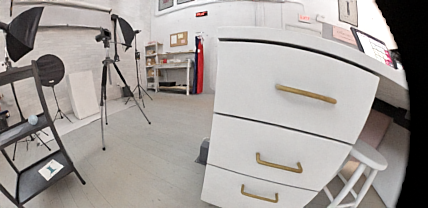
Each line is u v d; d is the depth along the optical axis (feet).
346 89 0.374
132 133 4.082
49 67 3.631
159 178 2.334
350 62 0.308
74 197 1.577
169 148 3.321
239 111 0.894
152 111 6.295
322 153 0.608
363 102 0.300
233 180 1.193
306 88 0.561
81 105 5.193
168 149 3.278
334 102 0.400
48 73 3.681
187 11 8.525
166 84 11.178
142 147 3.334
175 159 2.901
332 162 0.562
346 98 0.391
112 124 4.786
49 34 3.586
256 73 0.717
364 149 0.592
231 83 0.840
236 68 0.775
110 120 5.208
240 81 0.799
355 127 0.383
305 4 3.724
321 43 0.383
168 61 9.891
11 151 2.089
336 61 0.362
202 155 2.712
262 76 0.704
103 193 1.831
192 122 4.960
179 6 8.561
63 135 3.735
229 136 1.023
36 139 3.216
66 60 5.300
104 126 4.596
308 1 3.449
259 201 1.120
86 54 6.450
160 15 9.732
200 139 3.755
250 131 0.906
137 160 2.817
